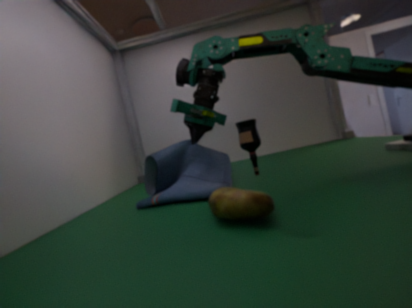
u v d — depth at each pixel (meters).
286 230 0.248
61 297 0.214
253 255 0.212
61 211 0.541
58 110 0.613
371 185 0.333
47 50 0.626
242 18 1.070
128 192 0.836
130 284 0.209
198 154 0.559
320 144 1.012
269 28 1.090
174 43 1.122
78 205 0.606
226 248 0.238
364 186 0.335
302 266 0.180
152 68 1.131
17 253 0.385
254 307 0.149
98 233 0.395
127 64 1.140
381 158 0.488
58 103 0.620
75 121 0.679
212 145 1.117
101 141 0.808
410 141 0.522
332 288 0.151
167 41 1.124
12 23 0.526
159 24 1.033
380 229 0.210
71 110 0.671
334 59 0.481
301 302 0.145
